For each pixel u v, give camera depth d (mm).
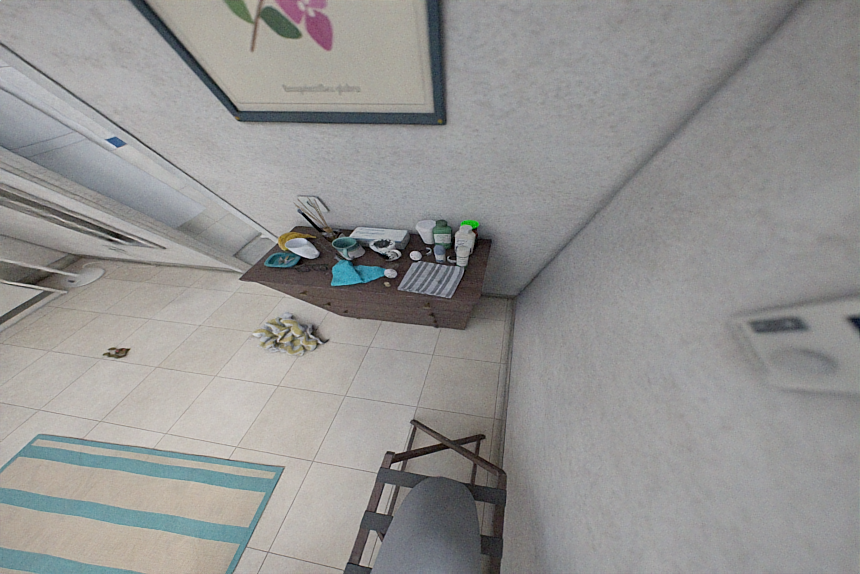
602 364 506
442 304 835
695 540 266
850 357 180
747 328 249
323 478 1057
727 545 238
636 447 372
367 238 844
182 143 641
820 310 201
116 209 1145
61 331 1589
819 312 201
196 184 807
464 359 1391
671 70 368
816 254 225
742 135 324
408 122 495
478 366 1362
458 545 471
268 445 1143
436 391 1281
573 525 474
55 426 1220
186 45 416
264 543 933
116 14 386
